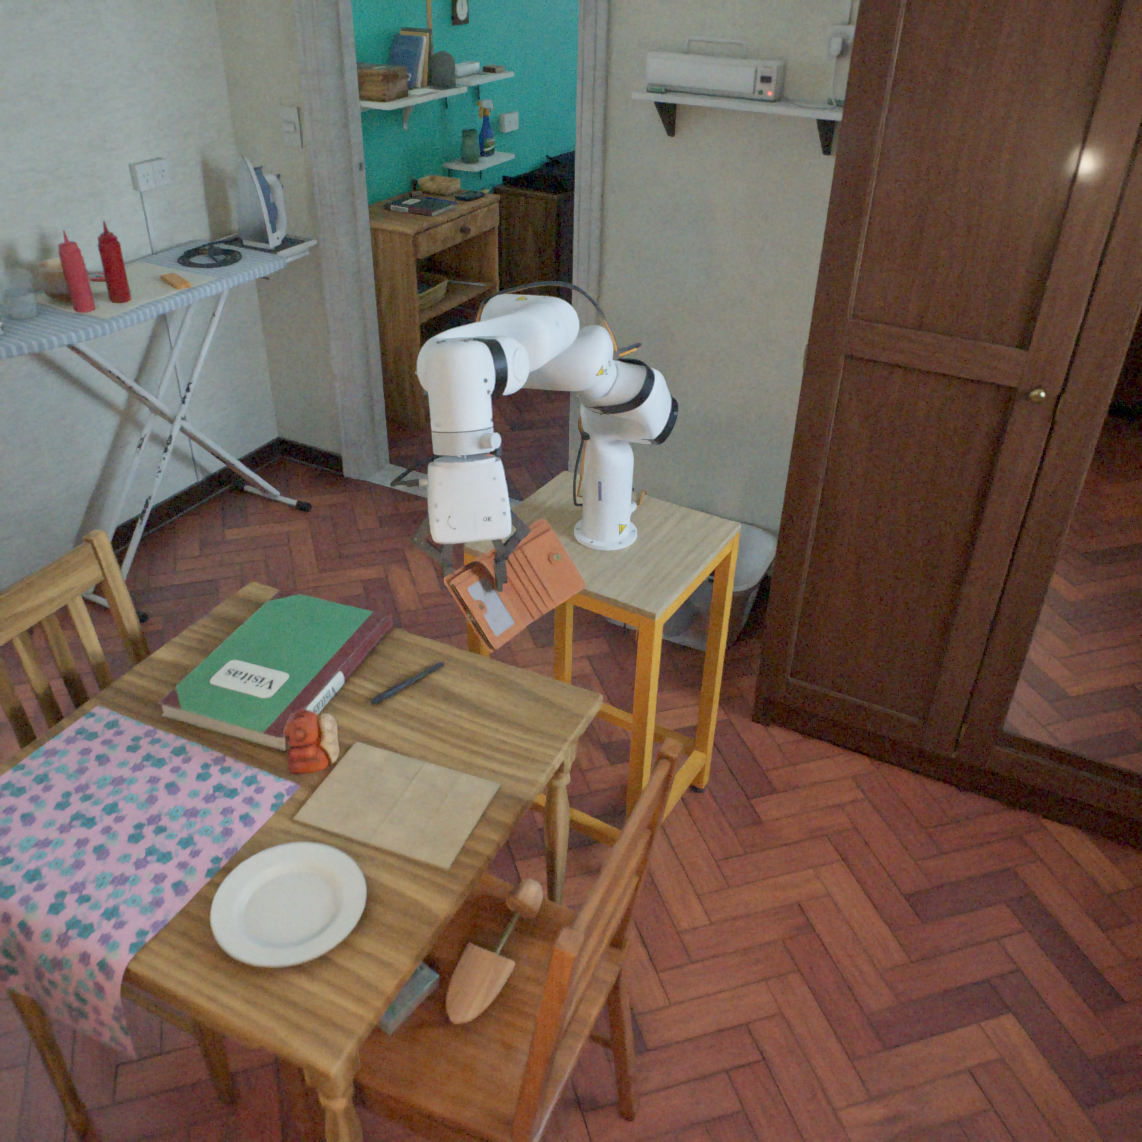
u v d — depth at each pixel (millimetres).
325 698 1629
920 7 1784
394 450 4031
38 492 3061
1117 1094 1903
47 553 3148
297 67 3118
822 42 2418
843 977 2099
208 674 1656
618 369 1788
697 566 1991
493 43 4483
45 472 3064
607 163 2804
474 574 1321
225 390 3625
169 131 3126
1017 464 2070
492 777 1515
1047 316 1914
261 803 1461
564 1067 1444
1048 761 2363
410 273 3839
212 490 3685
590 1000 1532
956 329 2010
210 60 3189
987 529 2164
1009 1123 1854
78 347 2767
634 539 2060
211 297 3452
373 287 3560
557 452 4046
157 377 3341
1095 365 1916
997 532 2157
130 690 1661
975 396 2054
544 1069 1238
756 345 2853
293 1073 1480
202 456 3612
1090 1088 1912
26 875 1343
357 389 3635
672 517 2147
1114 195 1774
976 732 2411
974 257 1933
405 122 4093
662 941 2162
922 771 2576
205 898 1323
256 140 3319
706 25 2519
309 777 1507
